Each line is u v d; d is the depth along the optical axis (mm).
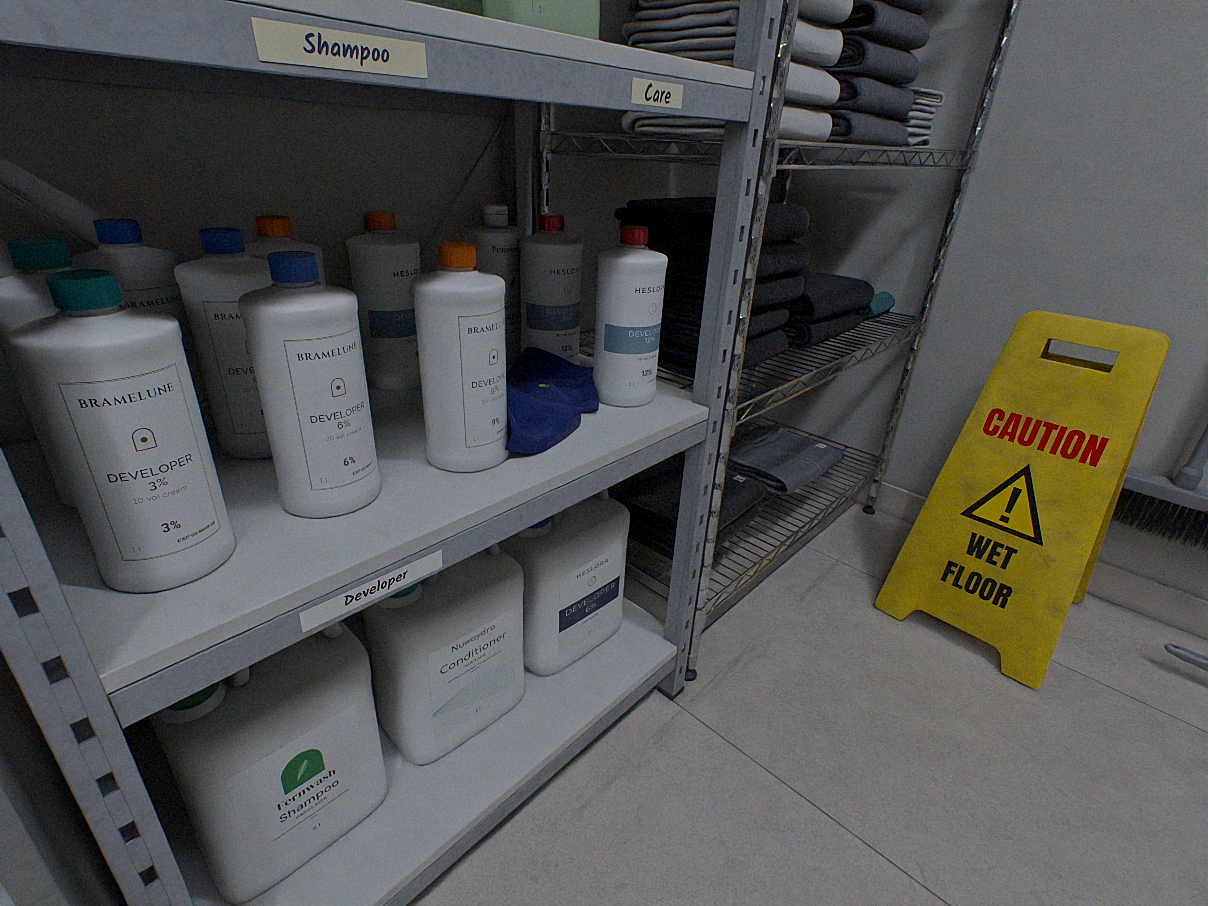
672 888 792
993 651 1198
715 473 915
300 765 631
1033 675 1113
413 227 898
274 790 619
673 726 1010
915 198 1388
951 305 1400
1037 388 1093
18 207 602
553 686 921
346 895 661
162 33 305
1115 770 978
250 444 629
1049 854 856
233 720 574
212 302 565
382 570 513
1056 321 1072
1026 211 1259
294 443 513
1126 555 1315
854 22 950
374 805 733
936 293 1414
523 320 868
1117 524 1310
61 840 460
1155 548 1278
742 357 838
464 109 865
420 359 599
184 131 673
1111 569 1331
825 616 1265
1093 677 1151
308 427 507
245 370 597
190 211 700
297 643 661
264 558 493
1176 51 1062
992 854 851
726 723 1020
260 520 540
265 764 600
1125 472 1137
